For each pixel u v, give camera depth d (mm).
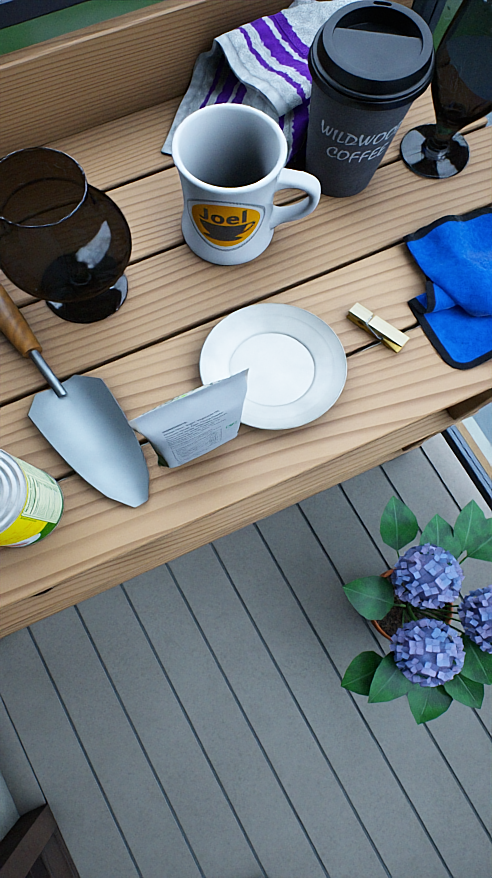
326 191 581
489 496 1133
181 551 1107
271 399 530
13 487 412
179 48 556
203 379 520
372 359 548
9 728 1115
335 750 1119
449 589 875
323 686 1146
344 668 1155
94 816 1083
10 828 1032
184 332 552
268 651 1162
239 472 519
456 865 1078
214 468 520
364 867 1073
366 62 443
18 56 499
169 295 559
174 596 1180
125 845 1075
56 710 1124
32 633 1156
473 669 889
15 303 553
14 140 573
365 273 569
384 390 541
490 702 1146
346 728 1129
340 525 1222
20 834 974
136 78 567
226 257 549
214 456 522
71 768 1101
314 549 1209
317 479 884
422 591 870
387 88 441
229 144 503
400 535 1008
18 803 1085
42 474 477
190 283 562
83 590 837
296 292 562
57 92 543
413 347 552
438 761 1119
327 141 513
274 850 1076
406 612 1075
